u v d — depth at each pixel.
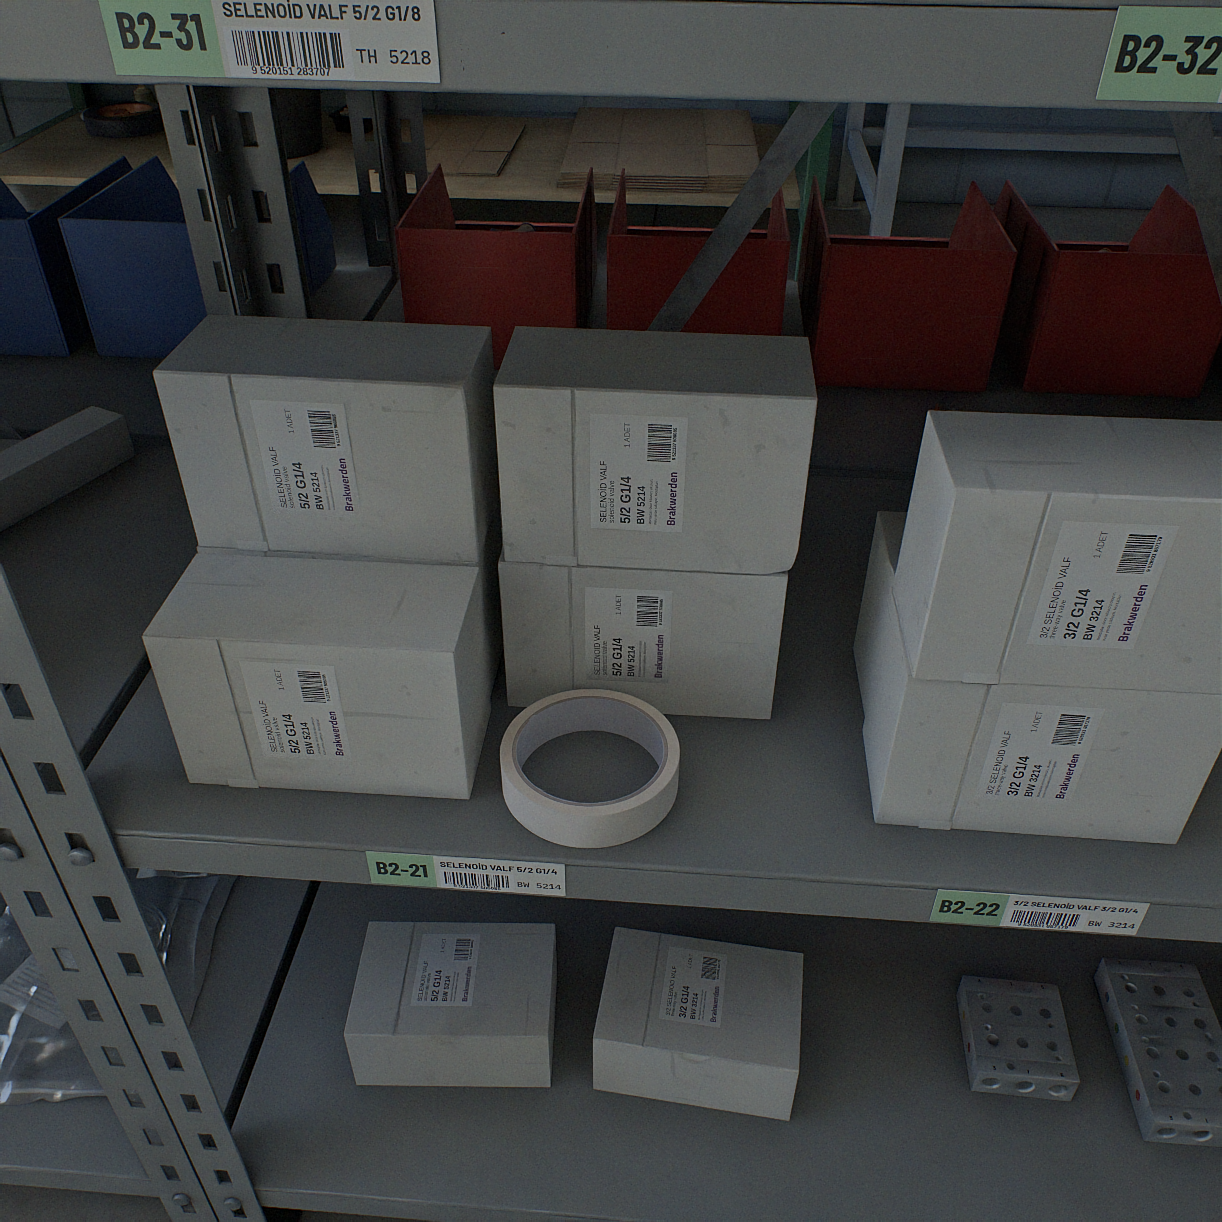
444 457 0.534
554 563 0.569
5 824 0.554
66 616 0.695
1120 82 0.315
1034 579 0.462
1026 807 0.546
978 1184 0.792
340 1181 0.790
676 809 0.570
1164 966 0.905
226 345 0.545
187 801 0.572
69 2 0.325
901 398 0.945
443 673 0.521
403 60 0.327
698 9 0.313
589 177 1.028
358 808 0.569
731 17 0.314
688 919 0.972
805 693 0.642
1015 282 0.985
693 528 0.550
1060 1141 0.817
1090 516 0.442
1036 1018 0.866
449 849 0.547
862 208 2.940
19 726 0.510
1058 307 0.905
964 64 0.316
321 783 0.574
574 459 0.533
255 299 0.788
